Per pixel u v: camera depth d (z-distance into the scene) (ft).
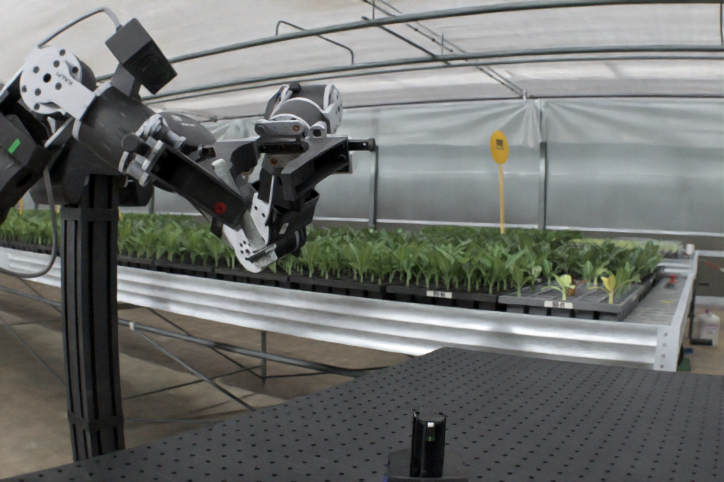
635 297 5.231
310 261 6.107
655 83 22.076
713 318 16.295
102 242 2.523
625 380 3.351
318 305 5.707
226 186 1.529
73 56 1.443
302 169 1.784
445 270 5.368
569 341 4.517
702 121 24.151
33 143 1.458
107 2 14.985
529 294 5.112
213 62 22.625
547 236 14.981
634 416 2.674
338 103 2.245
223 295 6.326
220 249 6.850
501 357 4.033
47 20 16.011
